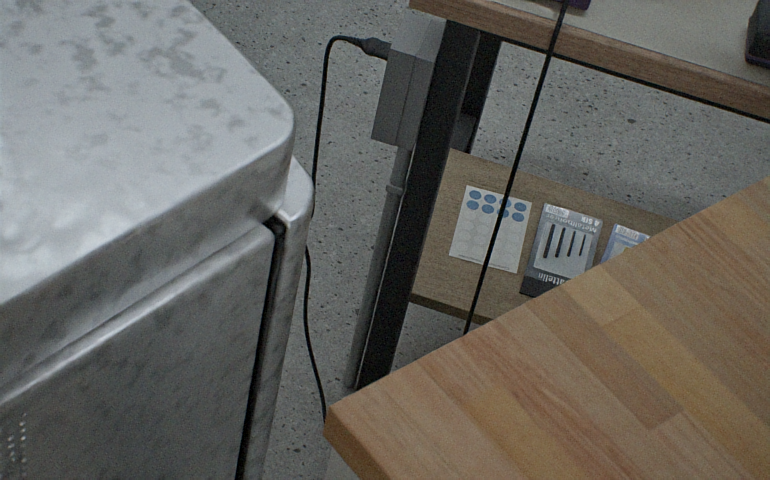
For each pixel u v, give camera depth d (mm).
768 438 1237
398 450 1172
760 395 1266
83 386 1272
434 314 2501
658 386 1255
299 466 2268
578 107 2892
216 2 2925
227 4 2926
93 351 1253
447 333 2479
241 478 1669
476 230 2342
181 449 1487
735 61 1757
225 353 1431
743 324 1314
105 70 1332
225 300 1367
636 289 1321
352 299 2495
